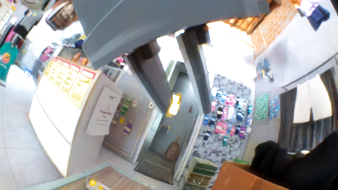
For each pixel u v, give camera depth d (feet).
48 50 7.103
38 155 1.299
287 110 2.460
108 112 2.772
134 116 5.656
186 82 10.545
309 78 1.418
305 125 1.326
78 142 1.861
